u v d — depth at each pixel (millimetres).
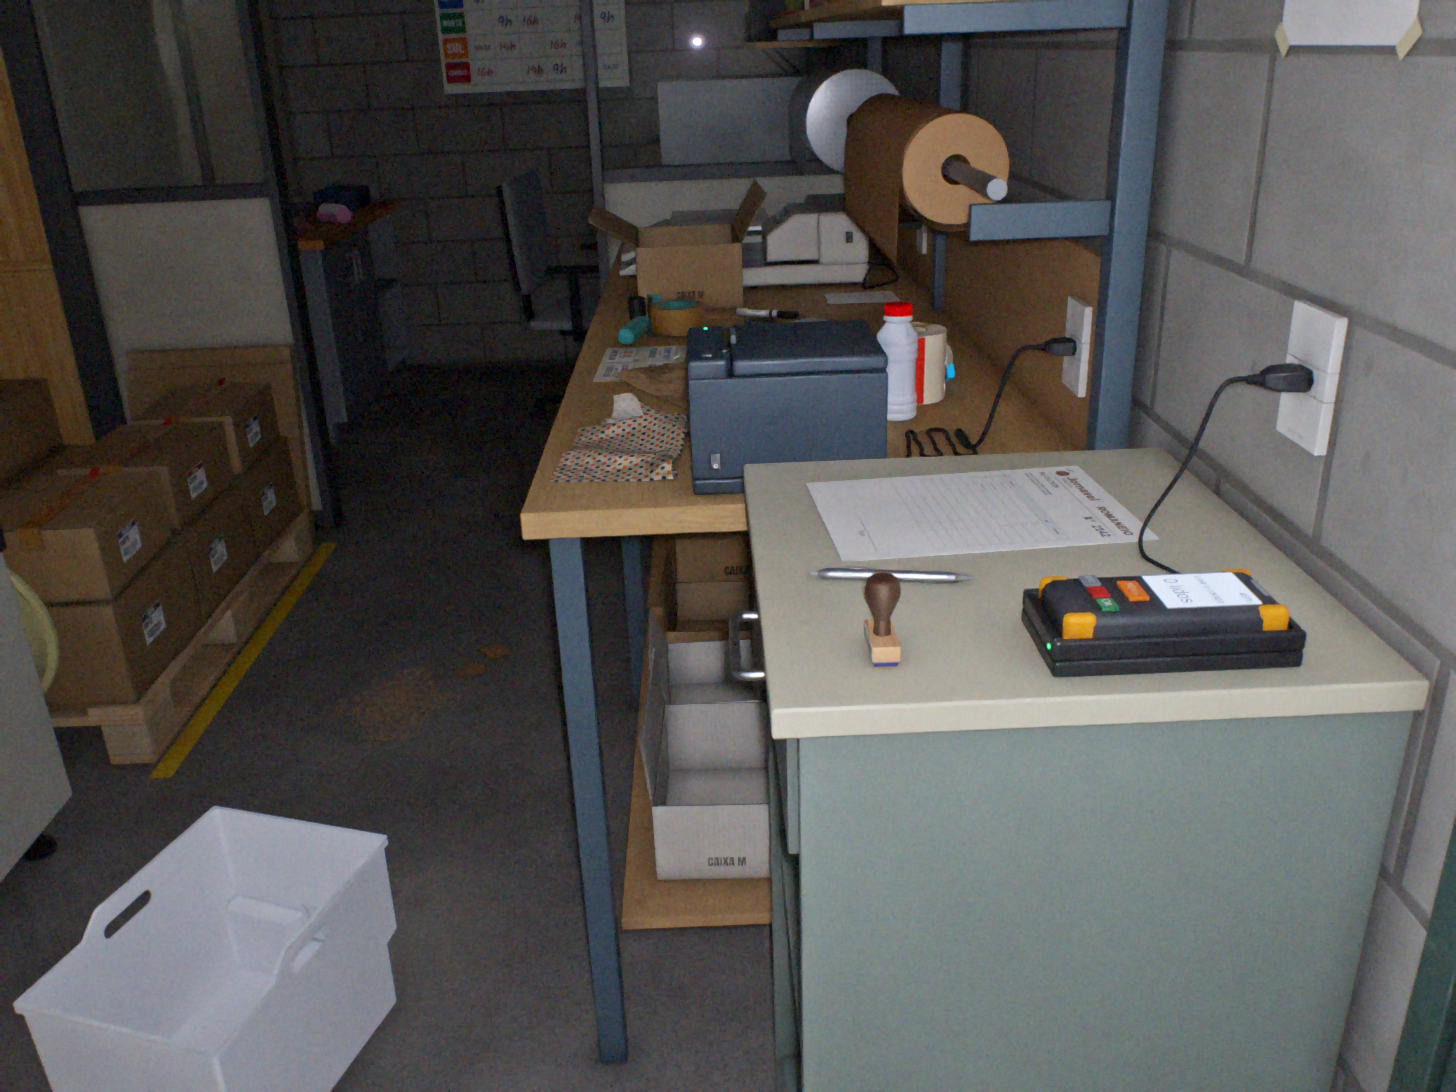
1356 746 876
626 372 2023
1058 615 888
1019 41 1891
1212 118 1192
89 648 2535
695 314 2291
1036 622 912
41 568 2476
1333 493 989
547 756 2603
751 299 2605
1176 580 918
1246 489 1152
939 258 2391
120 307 3635
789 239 2655
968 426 1708
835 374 1428
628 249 3105
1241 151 1131
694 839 1798
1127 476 1263
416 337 5852
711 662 2365
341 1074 1797
